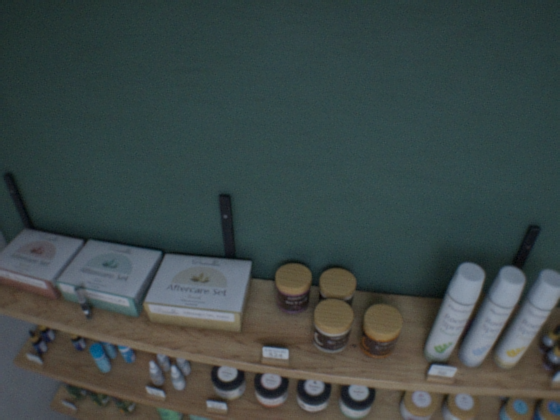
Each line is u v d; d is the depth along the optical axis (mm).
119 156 857
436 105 673
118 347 1041
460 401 915
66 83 771
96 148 855
